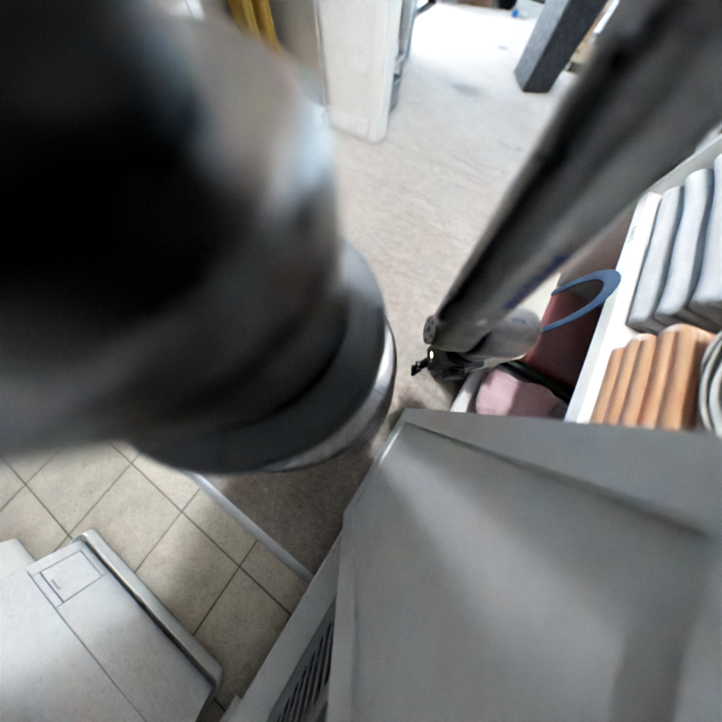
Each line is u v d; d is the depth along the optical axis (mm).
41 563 499
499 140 1125
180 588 566
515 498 163
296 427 131
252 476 646
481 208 972
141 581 568
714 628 66
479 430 245
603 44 72
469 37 1497
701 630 68
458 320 197
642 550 93
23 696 352
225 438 129
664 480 95
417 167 1059
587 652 90
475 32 1522
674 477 93
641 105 69
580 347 576
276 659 466
